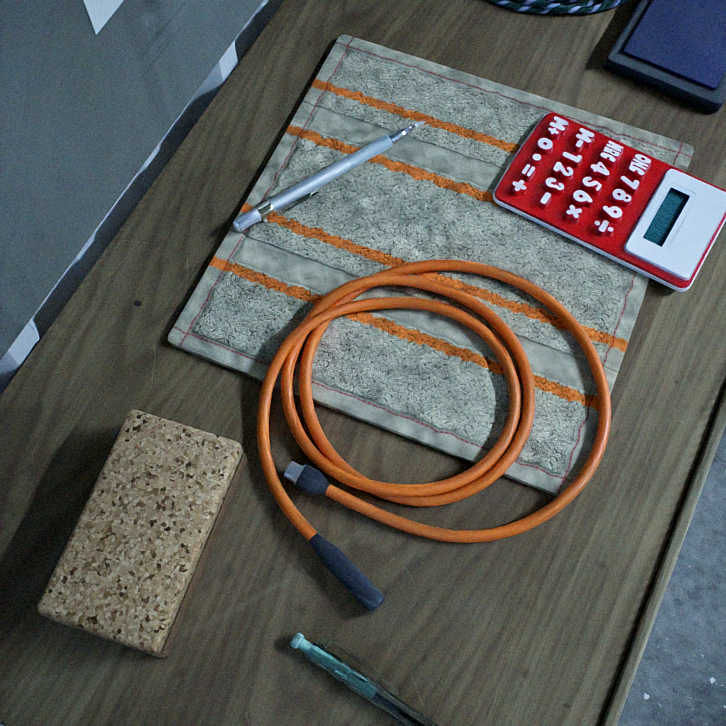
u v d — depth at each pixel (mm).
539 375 521
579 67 618
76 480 498
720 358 531
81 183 471
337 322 534
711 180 581
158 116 514
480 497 496
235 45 650
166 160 628
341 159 580
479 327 526
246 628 467
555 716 451
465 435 506
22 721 448
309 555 483
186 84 528
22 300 466
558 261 551
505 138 588
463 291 543
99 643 464
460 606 472
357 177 575
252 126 596
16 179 421
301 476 488
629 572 480
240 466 487
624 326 534
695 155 589
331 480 499
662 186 563
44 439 508
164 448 476
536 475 497
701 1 623
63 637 465
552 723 450
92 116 455
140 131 503
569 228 554
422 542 486
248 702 453
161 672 458
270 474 493
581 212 553
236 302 539
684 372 527
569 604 473
